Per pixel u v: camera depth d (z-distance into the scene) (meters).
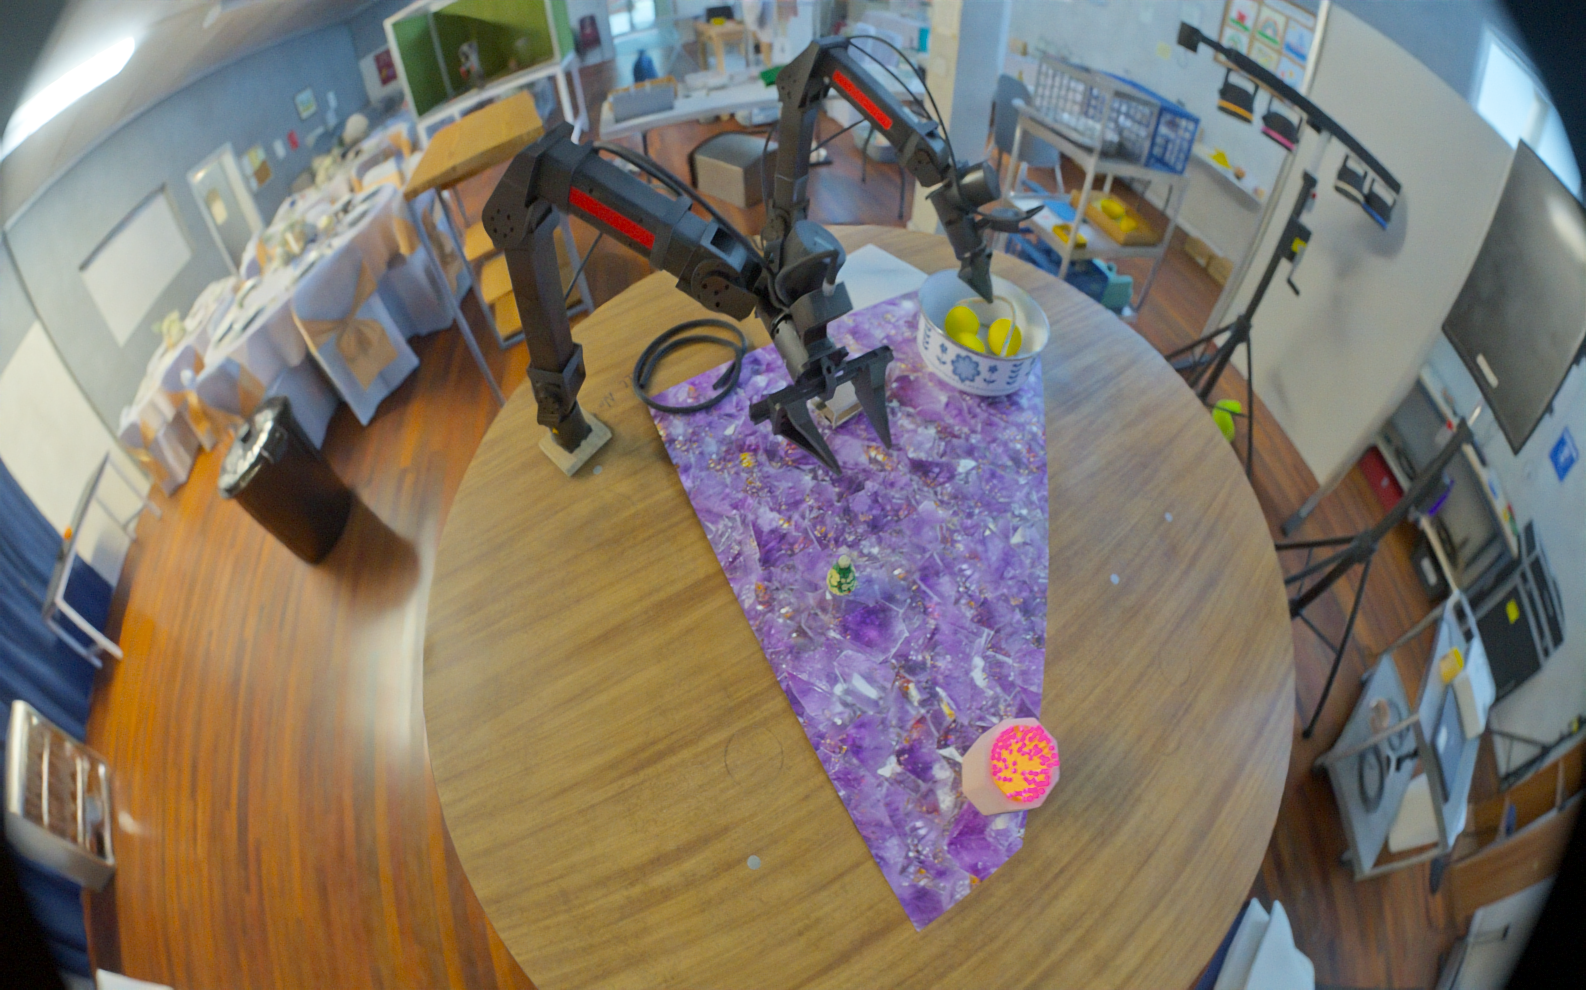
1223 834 0.366
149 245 1.588
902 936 0.382
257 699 1.114
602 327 0.935
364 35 5.001
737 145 2.718
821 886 0.419
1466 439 0.319
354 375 1.774
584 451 0.725
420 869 0.922
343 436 1.897
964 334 0.763
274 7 1.827
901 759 0.486
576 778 0.484
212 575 1.420
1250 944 0.400
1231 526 0.607
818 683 0.538
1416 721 0.430
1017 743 0.415
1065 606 0.569
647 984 0.358
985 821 0.440
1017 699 0.511
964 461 0.702
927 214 2.290
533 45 3.401
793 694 0.532
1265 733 0.420
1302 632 1.148
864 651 0.557
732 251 0.468
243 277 2.090
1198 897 0.333
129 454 1.587
